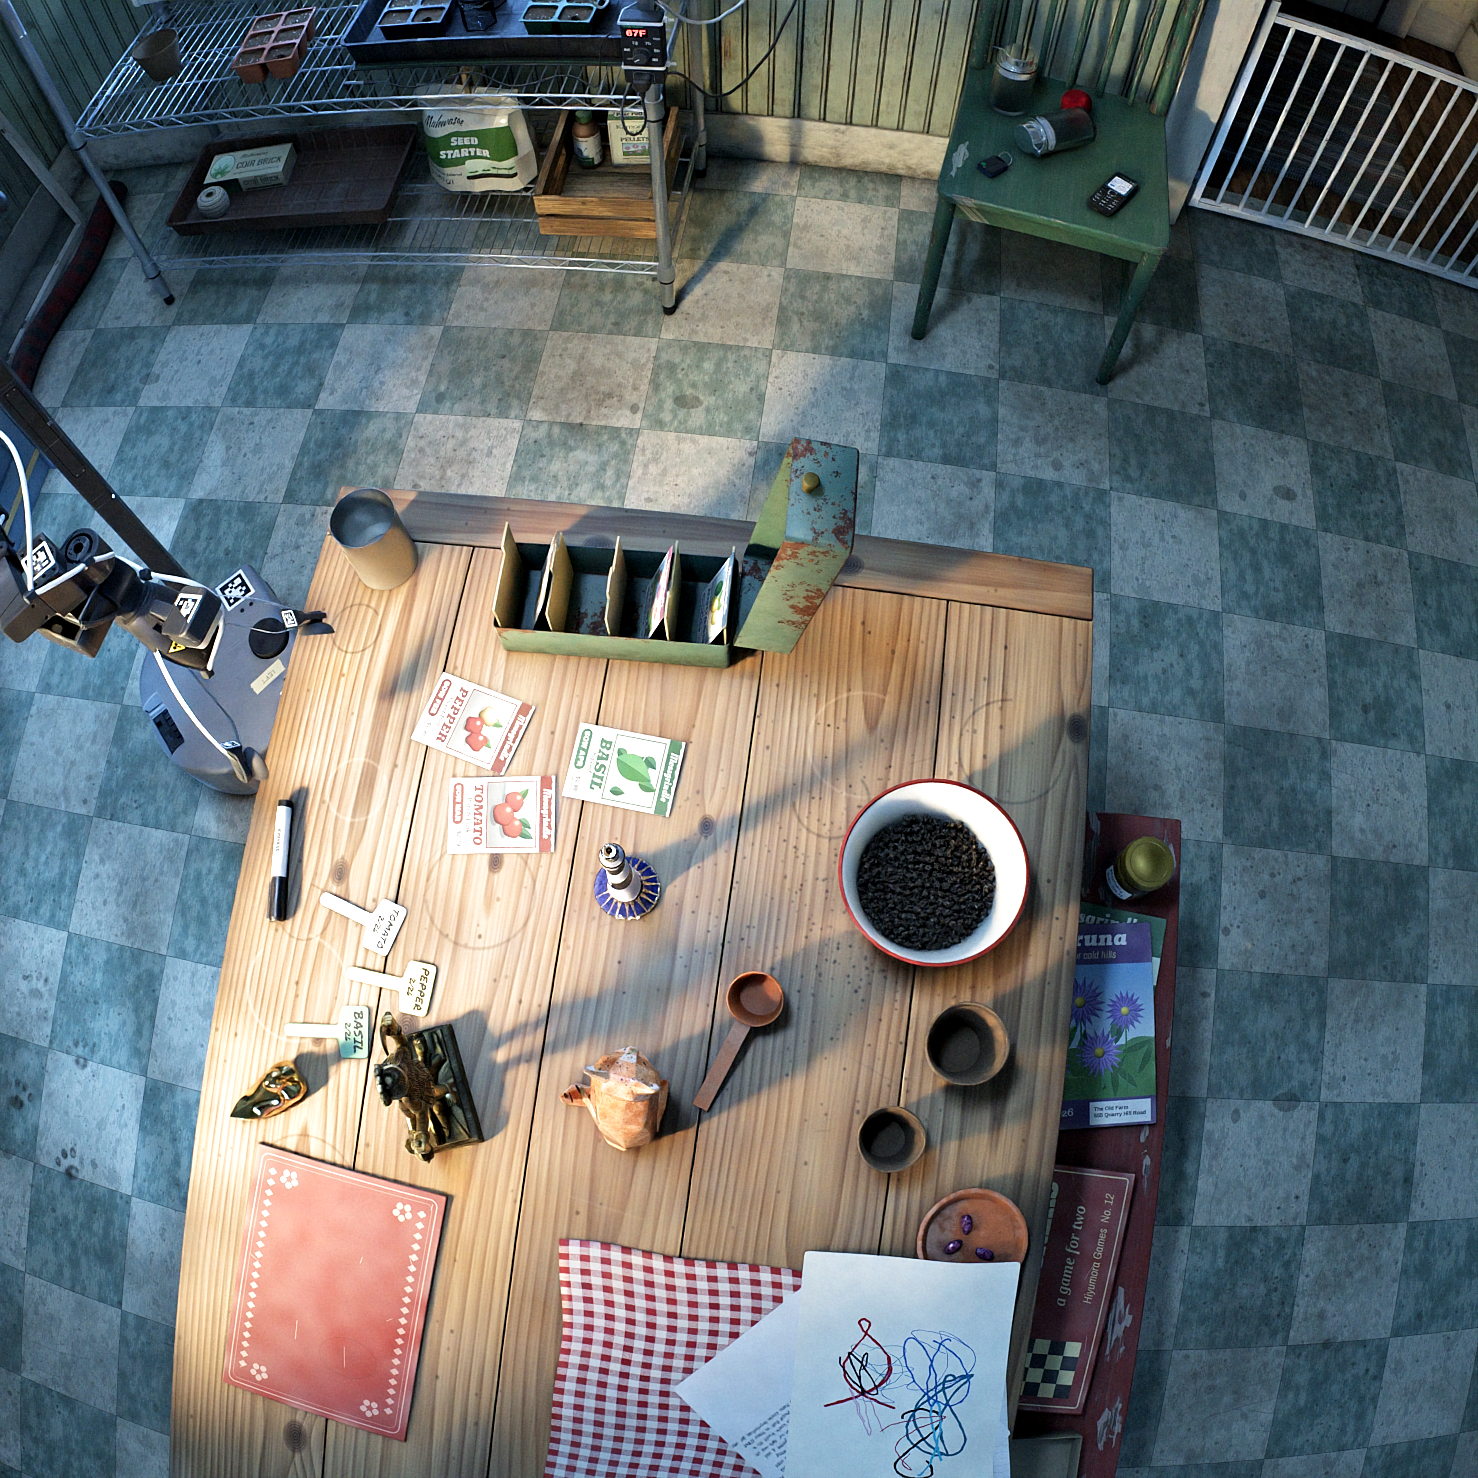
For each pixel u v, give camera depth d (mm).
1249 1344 1733
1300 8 2808
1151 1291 1772
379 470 2234
